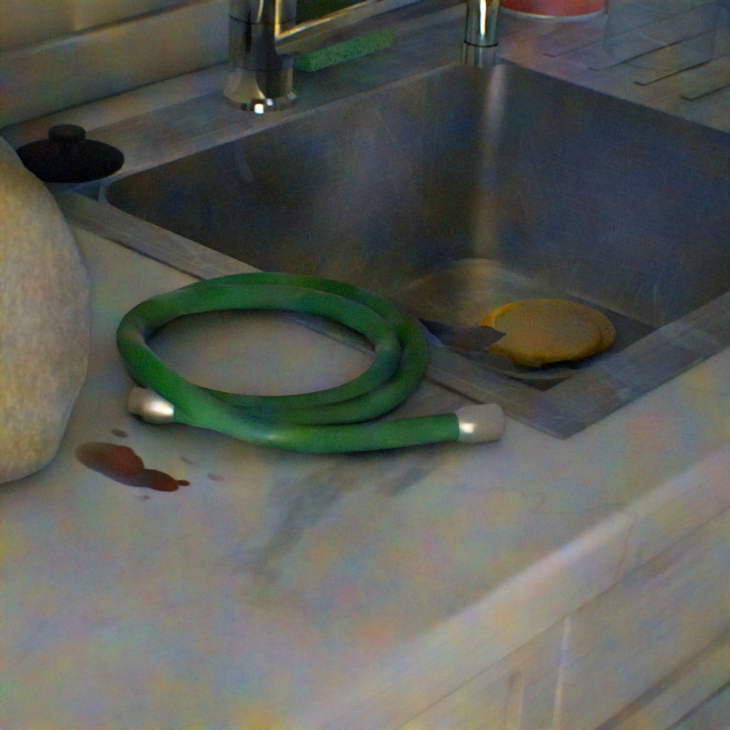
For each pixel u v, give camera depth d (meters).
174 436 1.001
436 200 1.564
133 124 1.375
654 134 1.472
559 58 1.554
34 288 0.928
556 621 0.937
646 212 1.498
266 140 1.389
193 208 1.356
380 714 0.846
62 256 0.945
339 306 1.110
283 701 0.814
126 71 1.432
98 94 1.419
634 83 1.511
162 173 1.322
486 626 0.889
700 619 1.120
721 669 1.148
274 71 1.403
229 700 0.812
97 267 1.173
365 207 1.499
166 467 0.974
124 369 1.062
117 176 1.293
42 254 0.933
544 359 1.441
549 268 1.577
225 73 1.487
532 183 1.562
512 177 1.572
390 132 1.492
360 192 1.489
